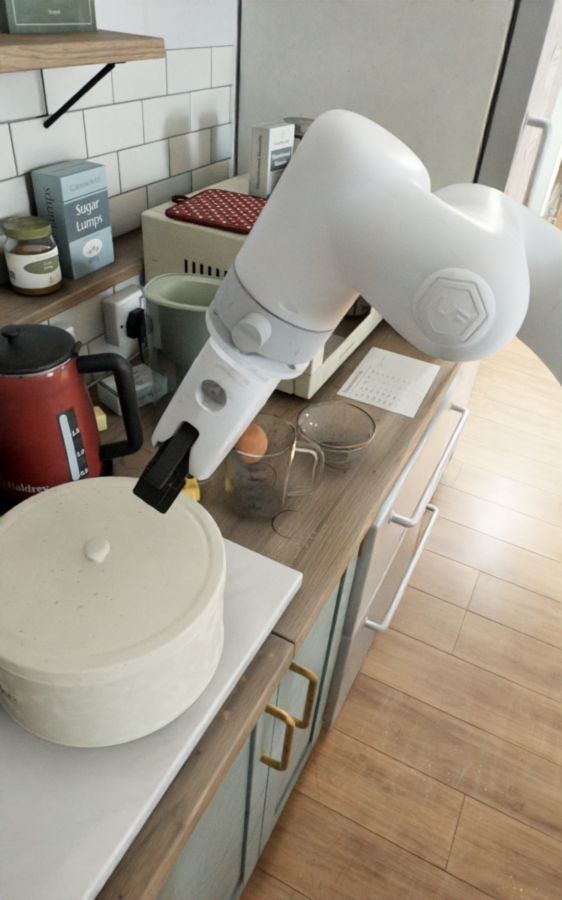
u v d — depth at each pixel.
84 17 0.822
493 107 1.180
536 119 1.182
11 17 0.732
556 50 1.271
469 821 1.400
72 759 0.561
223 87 1.321
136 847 0.532
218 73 1.287
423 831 1.375
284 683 0.847
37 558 0.581
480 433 2.650
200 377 0.381
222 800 0.779
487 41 1.118
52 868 0.491
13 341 0.741
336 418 1.082
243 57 1.328
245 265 0.352
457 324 0.307
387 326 1.387
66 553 0.589
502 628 1.843
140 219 1.221
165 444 0.439
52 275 0.946
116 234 1.172
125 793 0.542
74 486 0.664
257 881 1.270
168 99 1.175
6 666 0.505
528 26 1.079
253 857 1.141
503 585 1.979
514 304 0.301
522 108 1.150
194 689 0.606
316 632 0.984
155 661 0.523
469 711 1.619
